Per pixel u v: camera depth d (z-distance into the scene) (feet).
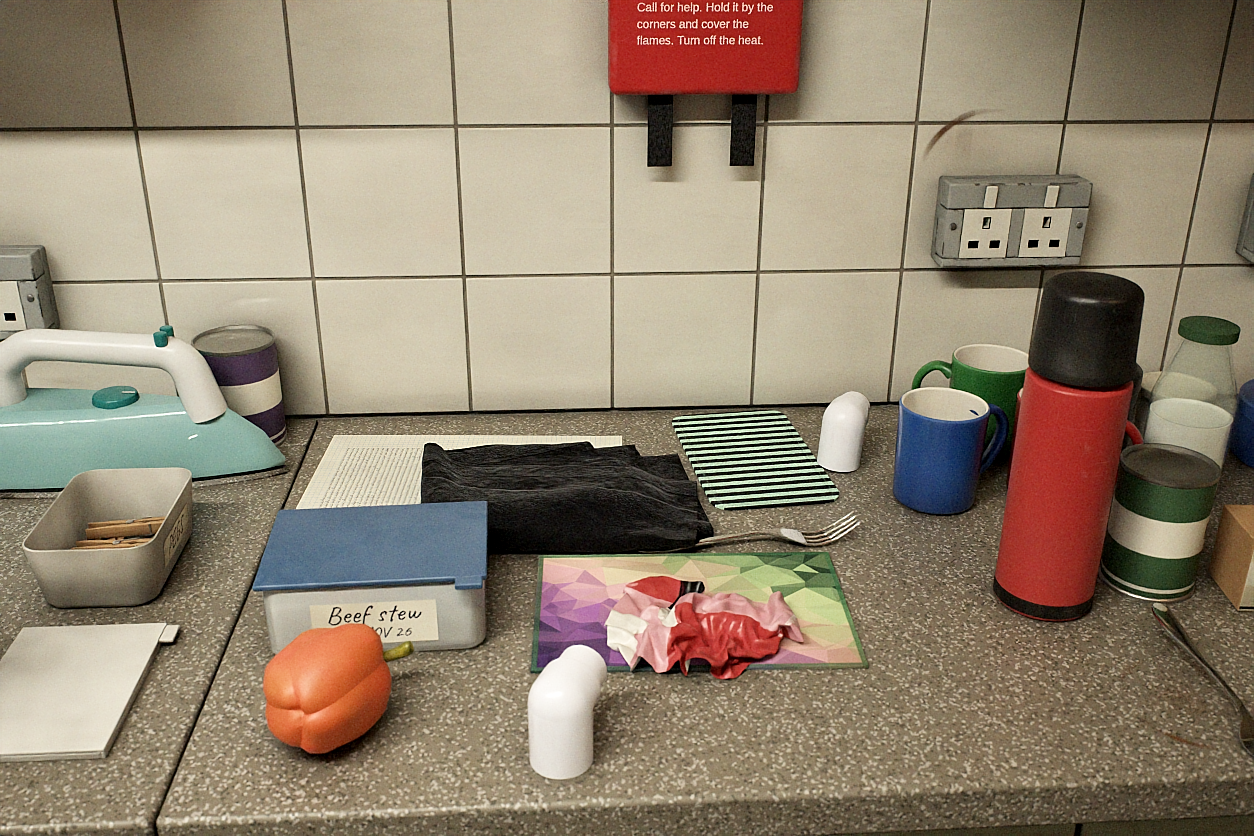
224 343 3.893
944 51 3.857
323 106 3.793
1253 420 3.858
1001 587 3.146
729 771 2.565
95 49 3.677
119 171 3.831
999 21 3.830
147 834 2.429
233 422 3.738
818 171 3.988
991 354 4.040
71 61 3.687
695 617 3.004
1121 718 2.736
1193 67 3.934
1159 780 2.559
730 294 4.143
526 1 3.707
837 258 4.117
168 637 2.957
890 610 3.133
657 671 2.873
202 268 3.978
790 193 4.012
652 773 2.558
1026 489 2.993
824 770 2.570
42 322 3.894
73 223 3.888
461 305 4.092
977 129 3.967
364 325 4.097
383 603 2.872
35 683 2.786
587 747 2.542
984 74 3.895
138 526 3.362
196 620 3.072
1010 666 2.914
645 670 2.884
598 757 2.603
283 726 2.505
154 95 3.745
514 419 4.220
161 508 3.470
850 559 3.367
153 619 3.074
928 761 2.598
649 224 4.022
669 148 3.846
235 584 3.228
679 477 3.761
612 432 4.127
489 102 3.824
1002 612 3.128
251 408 3.891
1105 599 3.188
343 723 2.517
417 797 2.487
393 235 3.977
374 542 2.997
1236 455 3.968
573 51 3.778
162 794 2.499
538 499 3.423
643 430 4.143
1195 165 4.069
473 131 3.856
